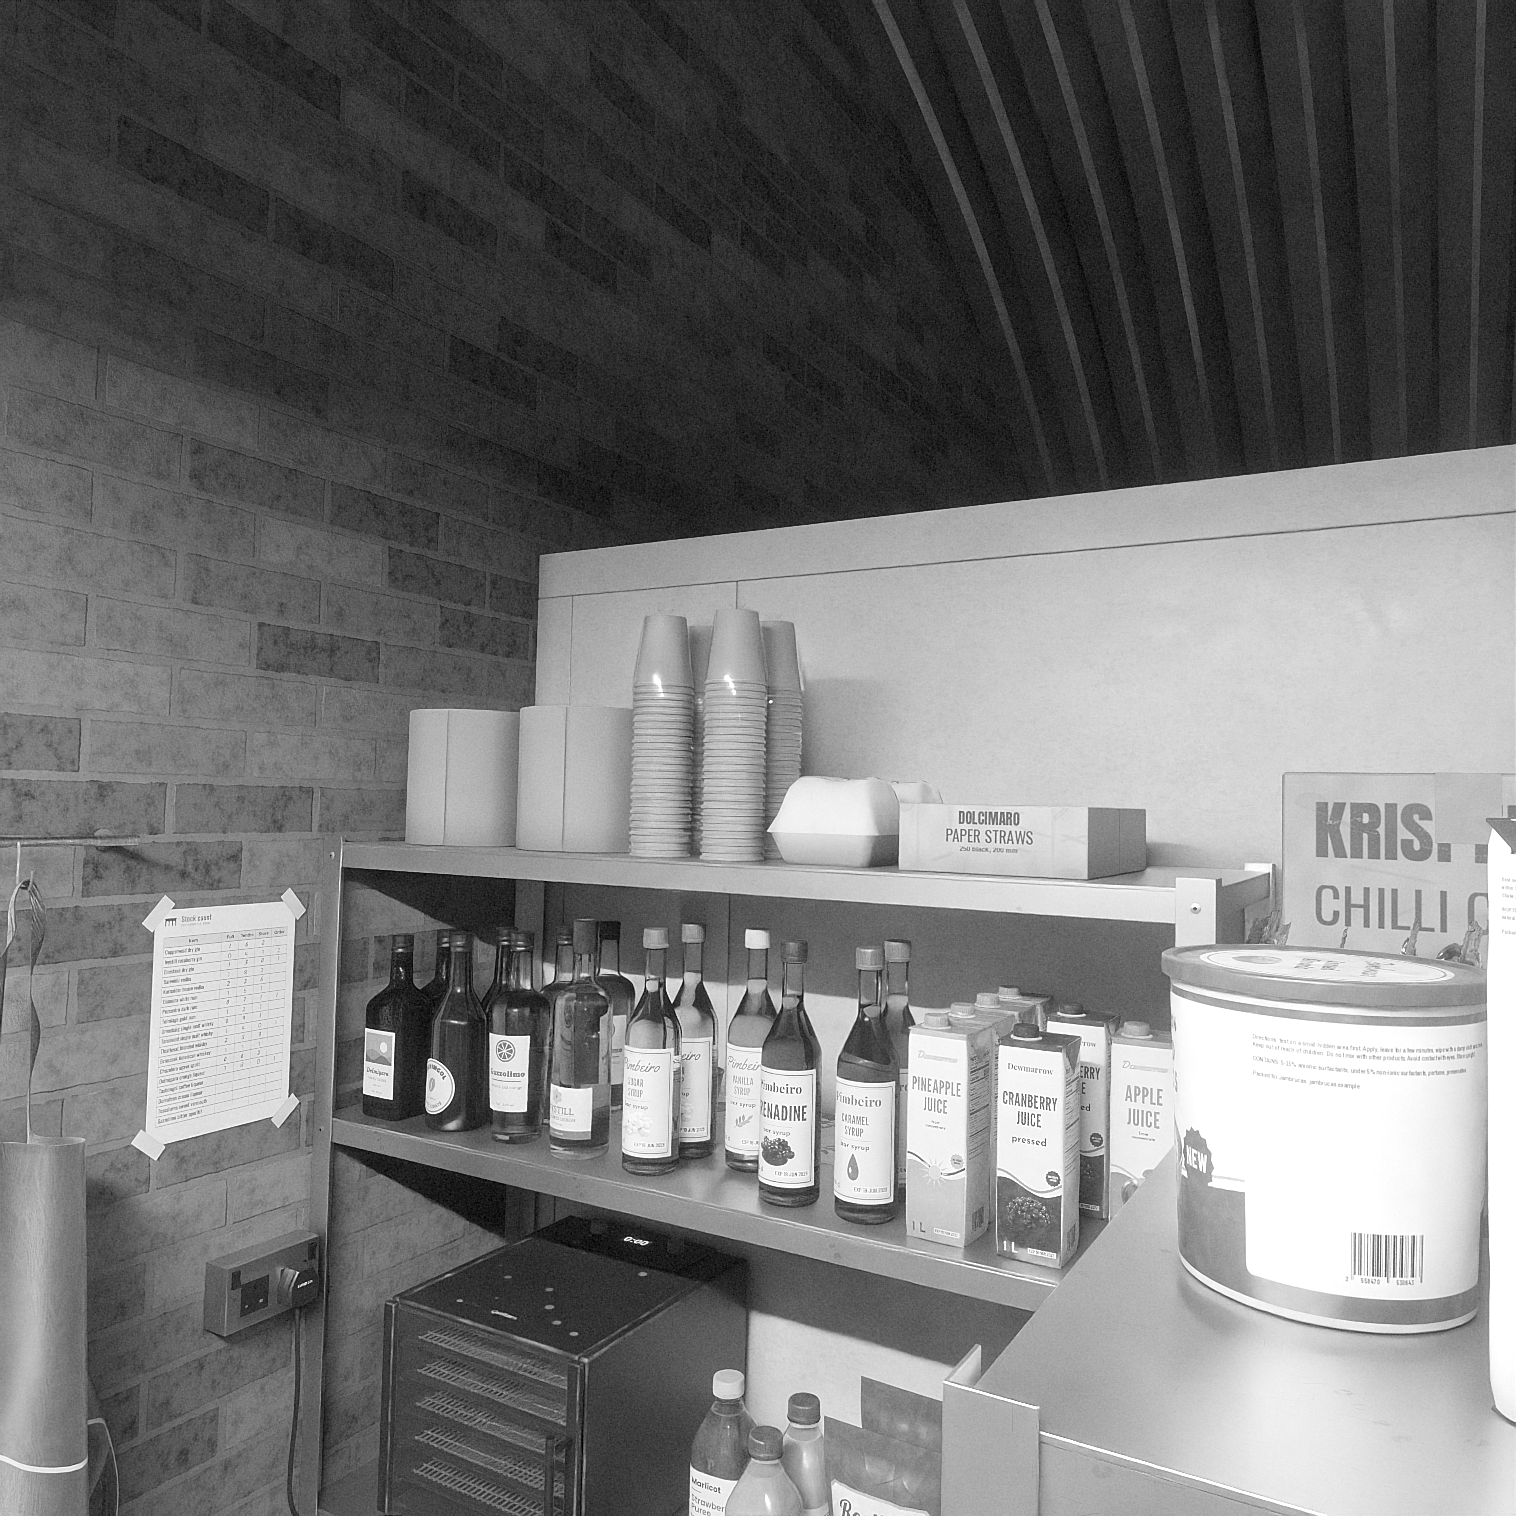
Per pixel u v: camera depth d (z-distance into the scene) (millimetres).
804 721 1827
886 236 3450
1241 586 1515
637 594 2003
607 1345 1511
